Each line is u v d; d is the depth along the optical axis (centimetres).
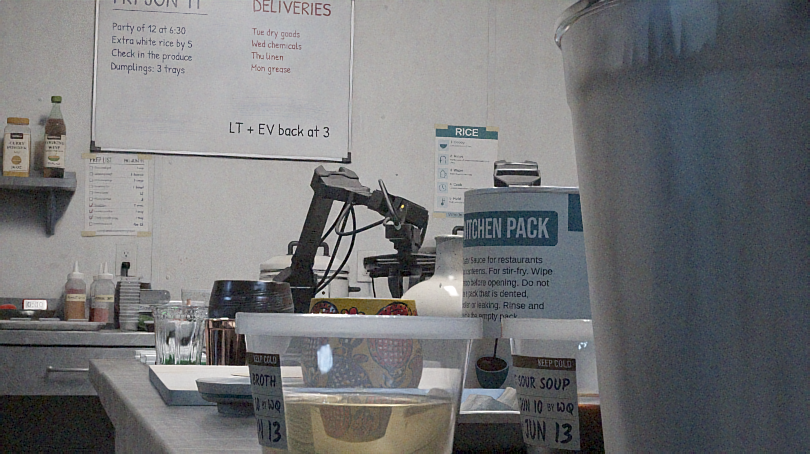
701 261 28.3
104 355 439.2
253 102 529.4
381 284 538.0
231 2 529.3
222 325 206.1
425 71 546.1
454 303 240.2
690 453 28.8
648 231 29.5
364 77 540.5
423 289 243.5
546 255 112.8
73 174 513.0
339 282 485.2
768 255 27.2
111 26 518.9
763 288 27.3
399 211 280.6
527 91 555.1
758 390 27.5
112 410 148.2
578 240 113.2
